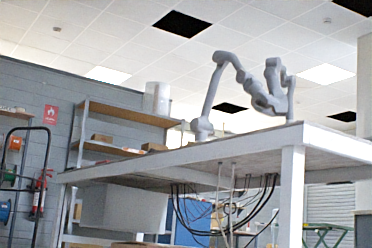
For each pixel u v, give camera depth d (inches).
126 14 234.80
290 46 251.98
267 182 111.76
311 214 416.41
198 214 226.83
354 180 95.44
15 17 249.57
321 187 411.93
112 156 221.92
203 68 292.99
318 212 409.35
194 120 96.96
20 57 303.90
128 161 112.51
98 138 206.34
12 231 188.46
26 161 202.90
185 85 325.14
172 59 283.79
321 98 324.65
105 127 222.45
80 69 314.61
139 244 115.54
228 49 262.89
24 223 198.72
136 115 219.54
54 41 274.57
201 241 225.39
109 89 226.35
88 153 216.60
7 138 175.53
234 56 94.97
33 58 303.38
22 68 208.12
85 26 251.93
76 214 195.22
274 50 258.60
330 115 357.52
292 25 229.84
